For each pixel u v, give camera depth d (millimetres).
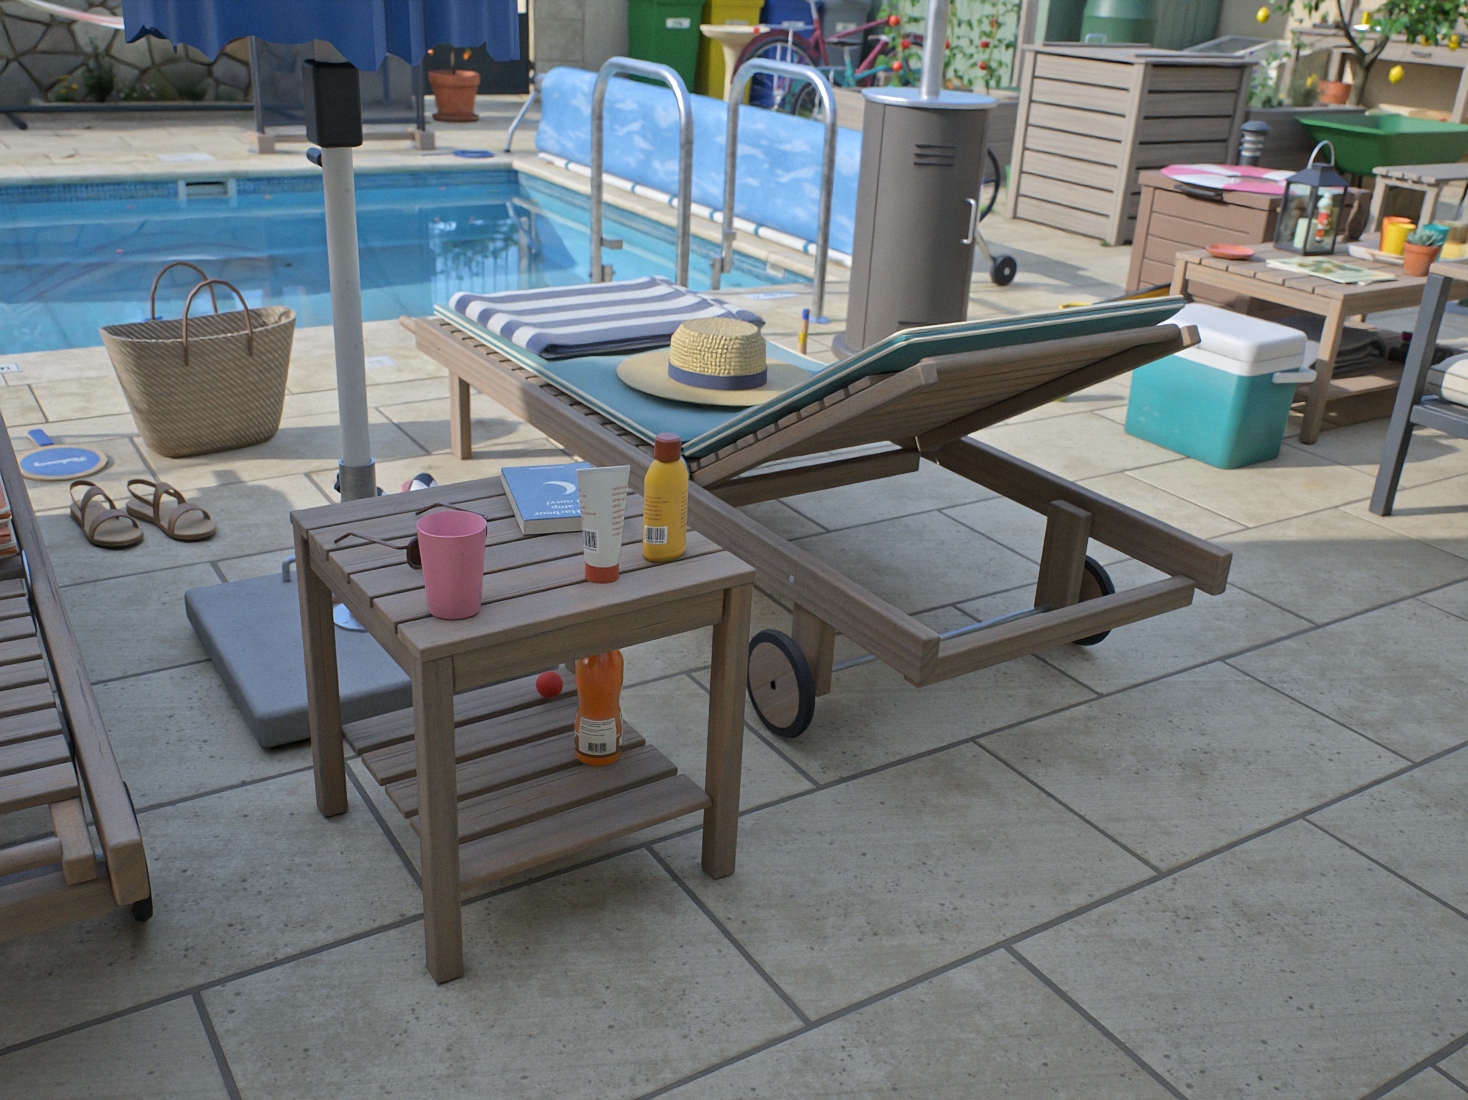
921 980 1707
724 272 5178
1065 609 2128
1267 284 3793
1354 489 3456
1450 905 1905
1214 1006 1689
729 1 10537
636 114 6847
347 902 1783
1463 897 1920
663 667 2409
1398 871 1969
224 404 3211
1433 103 9509
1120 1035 1635
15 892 1383
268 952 1688
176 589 2586
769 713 2211
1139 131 6165
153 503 2831
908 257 4089
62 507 2918
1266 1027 1660
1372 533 3182
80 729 1555
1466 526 3259
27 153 7118
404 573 1630
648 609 1633
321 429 3453
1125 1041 1627
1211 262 3921
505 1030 1588
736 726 1778
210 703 2217
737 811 1838
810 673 2122
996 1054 1594
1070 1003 1683
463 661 1509
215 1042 1550
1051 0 9812
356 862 1860
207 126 8434
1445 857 2007
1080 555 2439
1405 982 1750
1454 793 2168
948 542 2999
